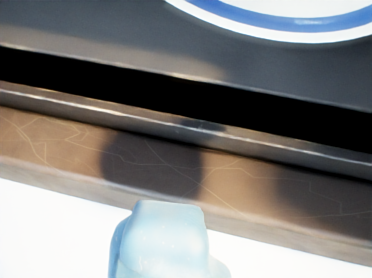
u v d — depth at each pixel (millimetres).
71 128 303
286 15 268
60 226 313
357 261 277
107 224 310
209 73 291
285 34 271
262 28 274
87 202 316
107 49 305
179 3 274
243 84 287
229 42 293
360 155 264
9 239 315
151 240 134
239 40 293
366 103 274
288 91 282
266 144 273
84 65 412
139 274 134
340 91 277
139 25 305
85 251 306
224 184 280
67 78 434
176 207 142
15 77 442
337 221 266
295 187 274
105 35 307
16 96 306
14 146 304
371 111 273
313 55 284
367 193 268
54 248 310
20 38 316
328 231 265
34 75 444
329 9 259
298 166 282
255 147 278
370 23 250
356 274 282
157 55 299
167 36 300
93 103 294
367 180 274
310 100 280
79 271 303
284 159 280
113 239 144
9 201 323
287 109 386
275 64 286
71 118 309
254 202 275
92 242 308
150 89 414
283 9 268
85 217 313
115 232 143
